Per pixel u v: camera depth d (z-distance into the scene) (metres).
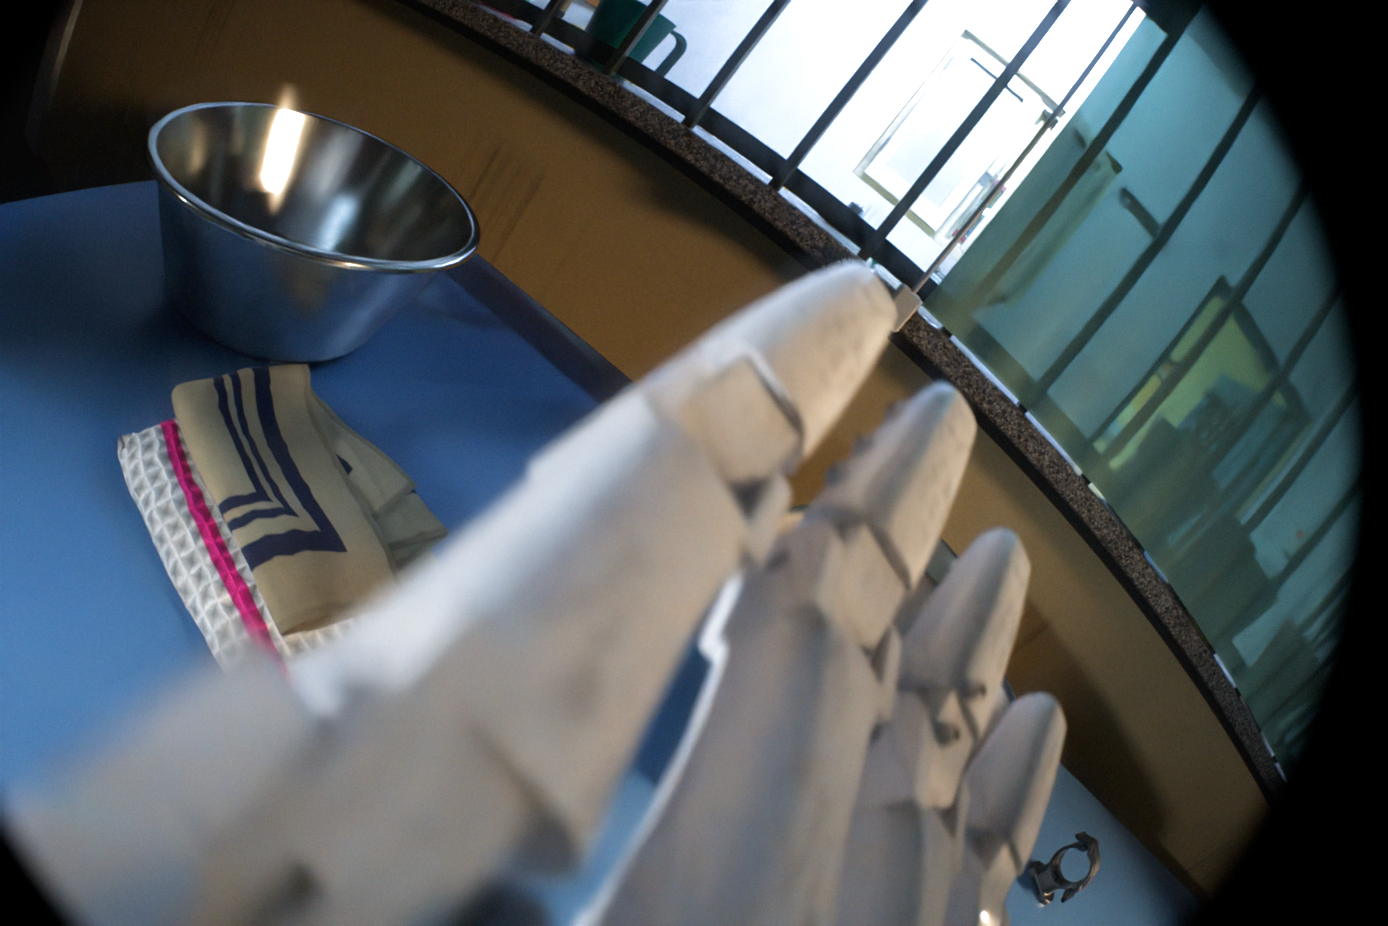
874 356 0.067
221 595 0.220
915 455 0.066
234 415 0.271
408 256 0.443
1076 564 0.645
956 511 0.689
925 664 0.061
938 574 0.522
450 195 0.436
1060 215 0.491
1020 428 0.561
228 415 0.267
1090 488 0.555
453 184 0.794
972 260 0.535
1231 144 0.371
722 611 0.056
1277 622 0.471
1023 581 0.073
